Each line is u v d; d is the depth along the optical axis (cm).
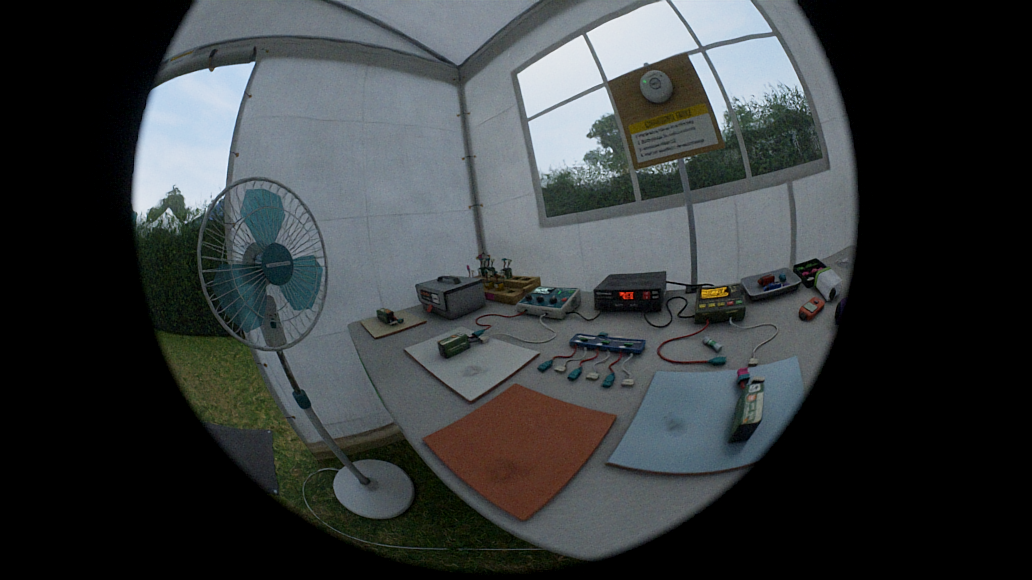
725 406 9.3
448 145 126.8
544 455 15.9
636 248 70.7
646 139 58.4
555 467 13.5
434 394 32.7
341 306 75.0
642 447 11.8
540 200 101.0
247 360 86.3
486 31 116.3
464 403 30.0
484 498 9.9
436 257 111.1
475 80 128.9
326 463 33.0
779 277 23.0
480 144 129.0
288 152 67.2
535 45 94.7
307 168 73.5
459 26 113.3
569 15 78.4
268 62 55.2
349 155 88.1
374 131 97.8
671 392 18.7
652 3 49.7
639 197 69.4
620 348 35.7
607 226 79.0
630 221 72.2
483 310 79.5
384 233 95.0
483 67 123.8
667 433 11.9
